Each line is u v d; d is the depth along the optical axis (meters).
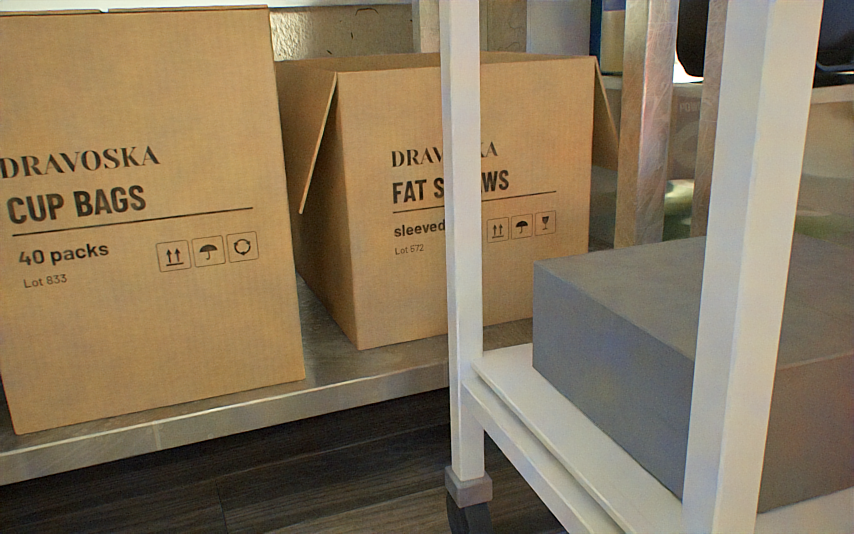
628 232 0.852
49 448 0.665
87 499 0.870
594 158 0.943
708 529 0.356
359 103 0.746
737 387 0.328
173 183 0.663
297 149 0.810
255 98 0.667
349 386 0.761
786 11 0.278
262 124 0.676
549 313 0.610
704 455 0.351
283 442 0.974
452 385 0.702
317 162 0.870
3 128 0.603
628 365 0.506
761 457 0.347
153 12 0.618
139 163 0.648
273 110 0.675
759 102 0.288
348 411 1.046
